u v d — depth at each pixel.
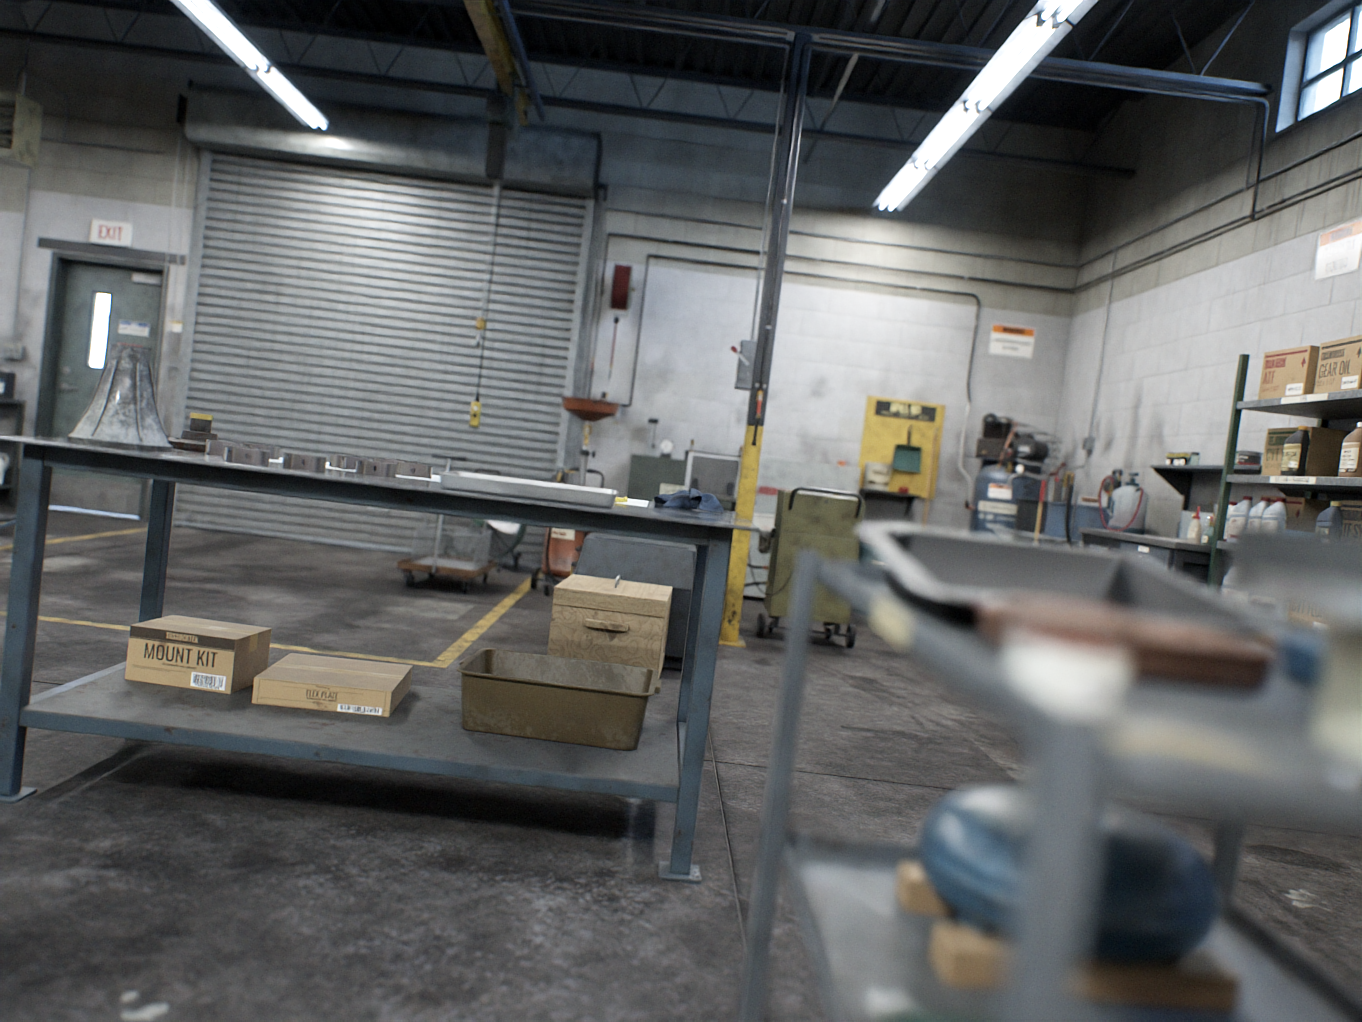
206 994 1.865
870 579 1.425
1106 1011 1.088
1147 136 7.868
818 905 1.270
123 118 8.841
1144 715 0.708
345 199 8.829
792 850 1.438
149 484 8.970
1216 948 1.286
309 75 7.995
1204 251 6.786
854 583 1.147
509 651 3.240
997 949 1.112
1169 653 0.845
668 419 8.980
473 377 8.899
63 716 2.627
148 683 2.999
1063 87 8.219
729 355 8.961
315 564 7.585
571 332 8.867
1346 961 2.632
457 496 2.613
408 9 8.334
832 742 4.219
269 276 8.850
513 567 8.792
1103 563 1.379
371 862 2.516
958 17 7.227
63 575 5.891
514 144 8.441
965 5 7.039
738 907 2.523
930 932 1.231
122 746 3.133
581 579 5.000
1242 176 6.425
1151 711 0.726
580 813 3.034
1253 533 0.682
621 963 2.165
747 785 3.501
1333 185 5.501
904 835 3.186
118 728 2.629
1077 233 8.943
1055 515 7.017
